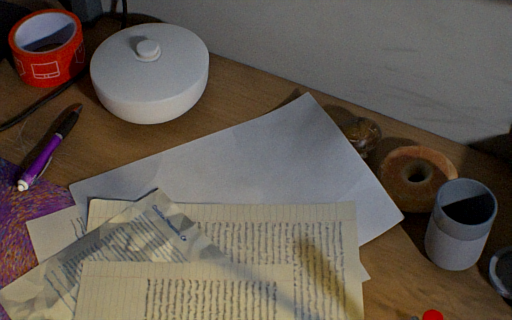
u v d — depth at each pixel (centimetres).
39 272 75.9
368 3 81.1
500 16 73.7
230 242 78.4
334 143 83.3
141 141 88.0
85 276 75.5
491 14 74.1
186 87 84.0
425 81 84.5
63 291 74.4
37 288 74.7
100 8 101.8
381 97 89.5
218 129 89.1
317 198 81.8
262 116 90.2
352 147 82.2
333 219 80.0
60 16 96.2
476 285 74.7
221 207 81.4
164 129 89.2
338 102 91.8
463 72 80.9
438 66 82.1
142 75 84.4
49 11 96.3
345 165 82.2
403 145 87.2
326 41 87.8
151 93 83.1
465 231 70.0
